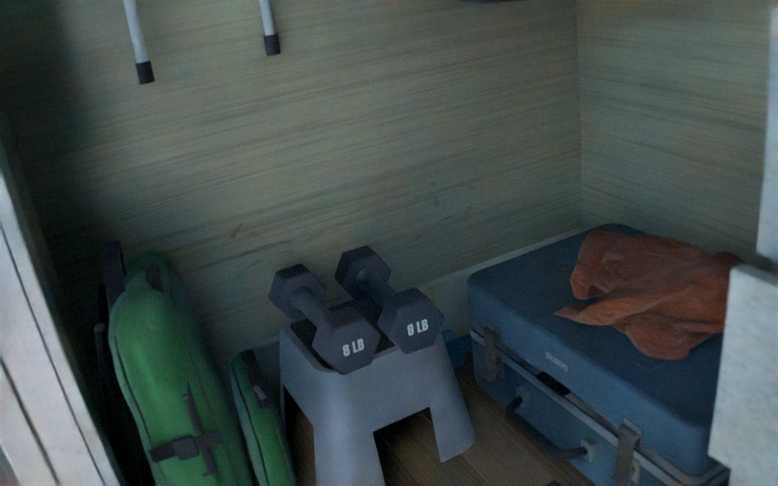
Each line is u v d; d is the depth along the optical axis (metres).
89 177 0.926
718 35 0.960
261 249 1.088
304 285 1.043
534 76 1.229
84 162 0.916
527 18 1.182
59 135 0.888
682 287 0.848
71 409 0.665
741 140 0.983
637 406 0.773
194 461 0.796
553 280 1.045
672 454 0.736
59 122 0.882
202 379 0.794
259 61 0.989
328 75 1.047
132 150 0.943
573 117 1.303
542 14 1.194
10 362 0.615
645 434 0.772
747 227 1.021
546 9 1.195
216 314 1.086
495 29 1.159
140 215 0.978
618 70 1.178
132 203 0.967
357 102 1.084
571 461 0.943
